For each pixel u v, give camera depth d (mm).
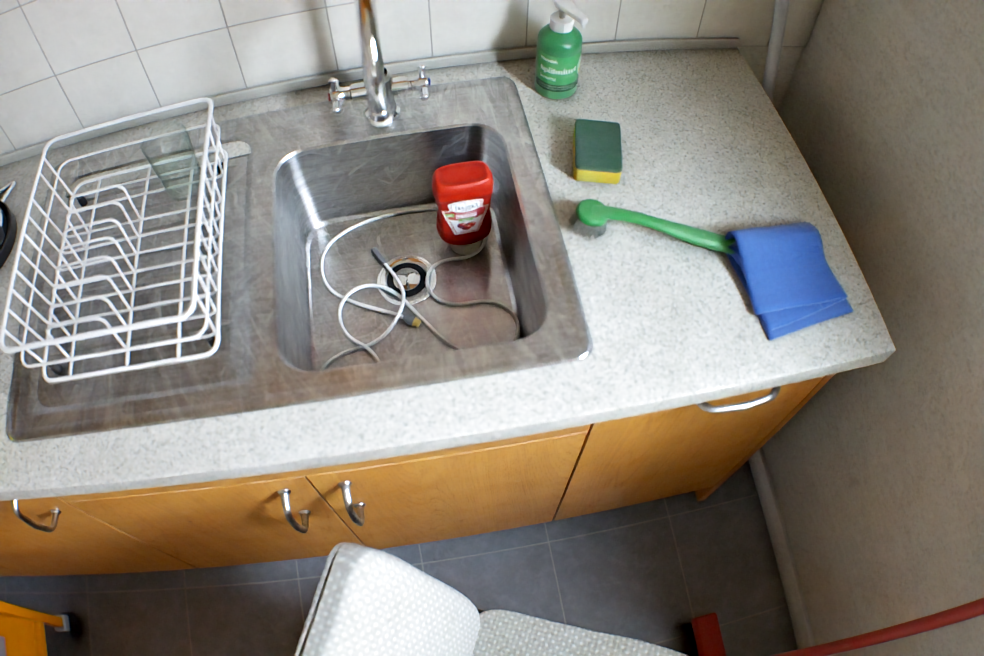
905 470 1034
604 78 1054
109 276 853
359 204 1099
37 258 807
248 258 887
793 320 838
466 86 1037
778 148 991
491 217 1048
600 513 1634
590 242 900
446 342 1006
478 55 1052
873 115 979
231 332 841
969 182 784
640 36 1071
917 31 808
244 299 862
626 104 1026
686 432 1075
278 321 854
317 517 1140
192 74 968
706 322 845
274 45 961
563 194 938
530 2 980
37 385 802
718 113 1023
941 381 918
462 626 917
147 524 1054
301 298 1003
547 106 1020
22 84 872
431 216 1118
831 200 1168
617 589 1545
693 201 935
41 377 807
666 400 800
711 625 1396
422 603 834
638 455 1137
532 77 1052
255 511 1059
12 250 905
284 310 893
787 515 1516
